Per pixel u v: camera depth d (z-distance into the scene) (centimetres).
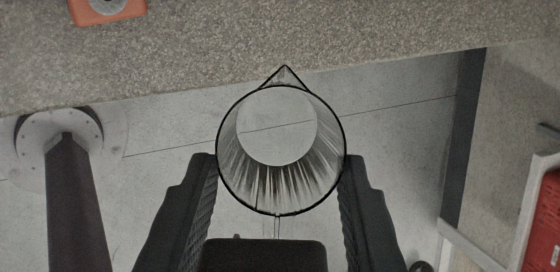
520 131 170.7
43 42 44.5
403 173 198.8
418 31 61.1
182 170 157.9
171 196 20.1
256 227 178.7
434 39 62.6
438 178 208.1
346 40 57.4
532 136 166.4
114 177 149.5
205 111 153.5
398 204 204.3
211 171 22.5
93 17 42.9
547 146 161.5
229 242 12.3
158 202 158.7
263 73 54.6
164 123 149.5
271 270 11.4
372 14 57.5
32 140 125.0
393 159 193.7
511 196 179.3
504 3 65.1
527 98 165.7
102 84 48.0
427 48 62.7
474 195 196.6
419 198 208.0
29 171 127.6
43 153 127.3
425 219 214.4
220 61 52.0
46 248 149.1
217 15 50.1
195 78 51.6
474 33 64.9
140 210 157.2
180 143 154.1
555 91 155.2
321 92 168.4
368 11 57.2
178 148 154.5
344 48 57.7
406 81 181.7
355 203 19.7
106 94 48.6
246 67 53.5
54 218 95.0
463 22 63.5
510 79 170.9
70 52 45.8
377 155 189.6
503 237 186.2
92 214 96.7
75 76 46.8
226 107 155.9
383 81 177.5
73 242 84.9
